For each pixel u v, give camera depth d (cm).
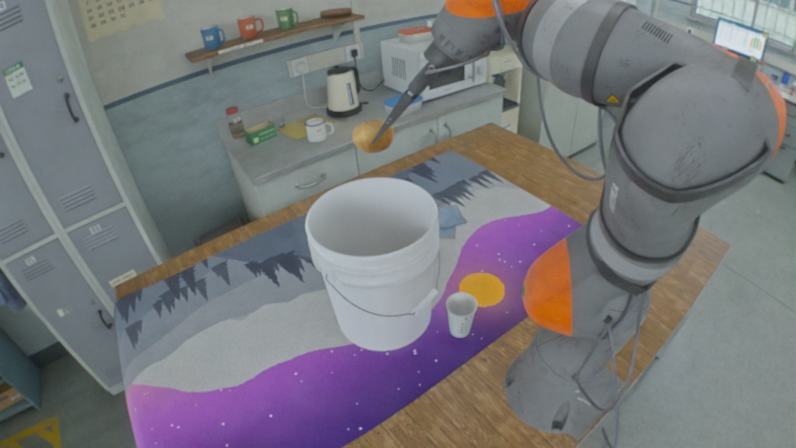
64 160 113.2
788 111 242.1
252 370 101.3
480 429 85.7
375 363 101.7
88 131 114.5
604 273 51.4
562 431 81.8
